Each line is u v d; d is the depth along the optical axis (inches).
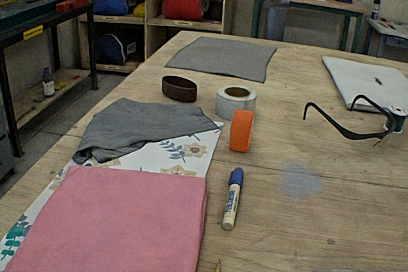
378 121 31.89
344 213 20.50
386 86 38.66
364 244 18.21
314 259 17.32
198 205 19.48
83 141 24.85
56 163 23.41
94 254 16.00
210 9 127.84
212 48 48.31
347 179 23.61
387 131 26.46
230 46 49.91
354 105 33.52
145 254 16.16
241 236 18.69
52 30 113.41
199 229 18.04
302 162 25.22
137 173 21.44
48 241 16.70
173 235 17.83
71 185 20.51
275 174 23.80
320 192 22.25
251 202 21.19
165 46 48.43
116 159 24.13
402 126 29.96
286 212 20.50
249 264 17.00
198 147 26.06
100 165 23.40
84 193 20.22
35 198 20.11
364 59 50.22
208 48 48.14
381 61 50.38
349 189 22.60
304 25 131.96
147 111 29.19
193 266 15.80
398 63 50.63
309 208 20.86
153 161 24.20
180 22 117.04
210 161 24.78
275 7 59.17
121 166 23.46
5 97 75.49
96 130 26.28
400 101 34.79
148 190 20.56
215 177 23.20
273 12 62.72
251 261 17.17
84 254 16.14
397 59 129.23
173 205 19.89
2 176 71.48
